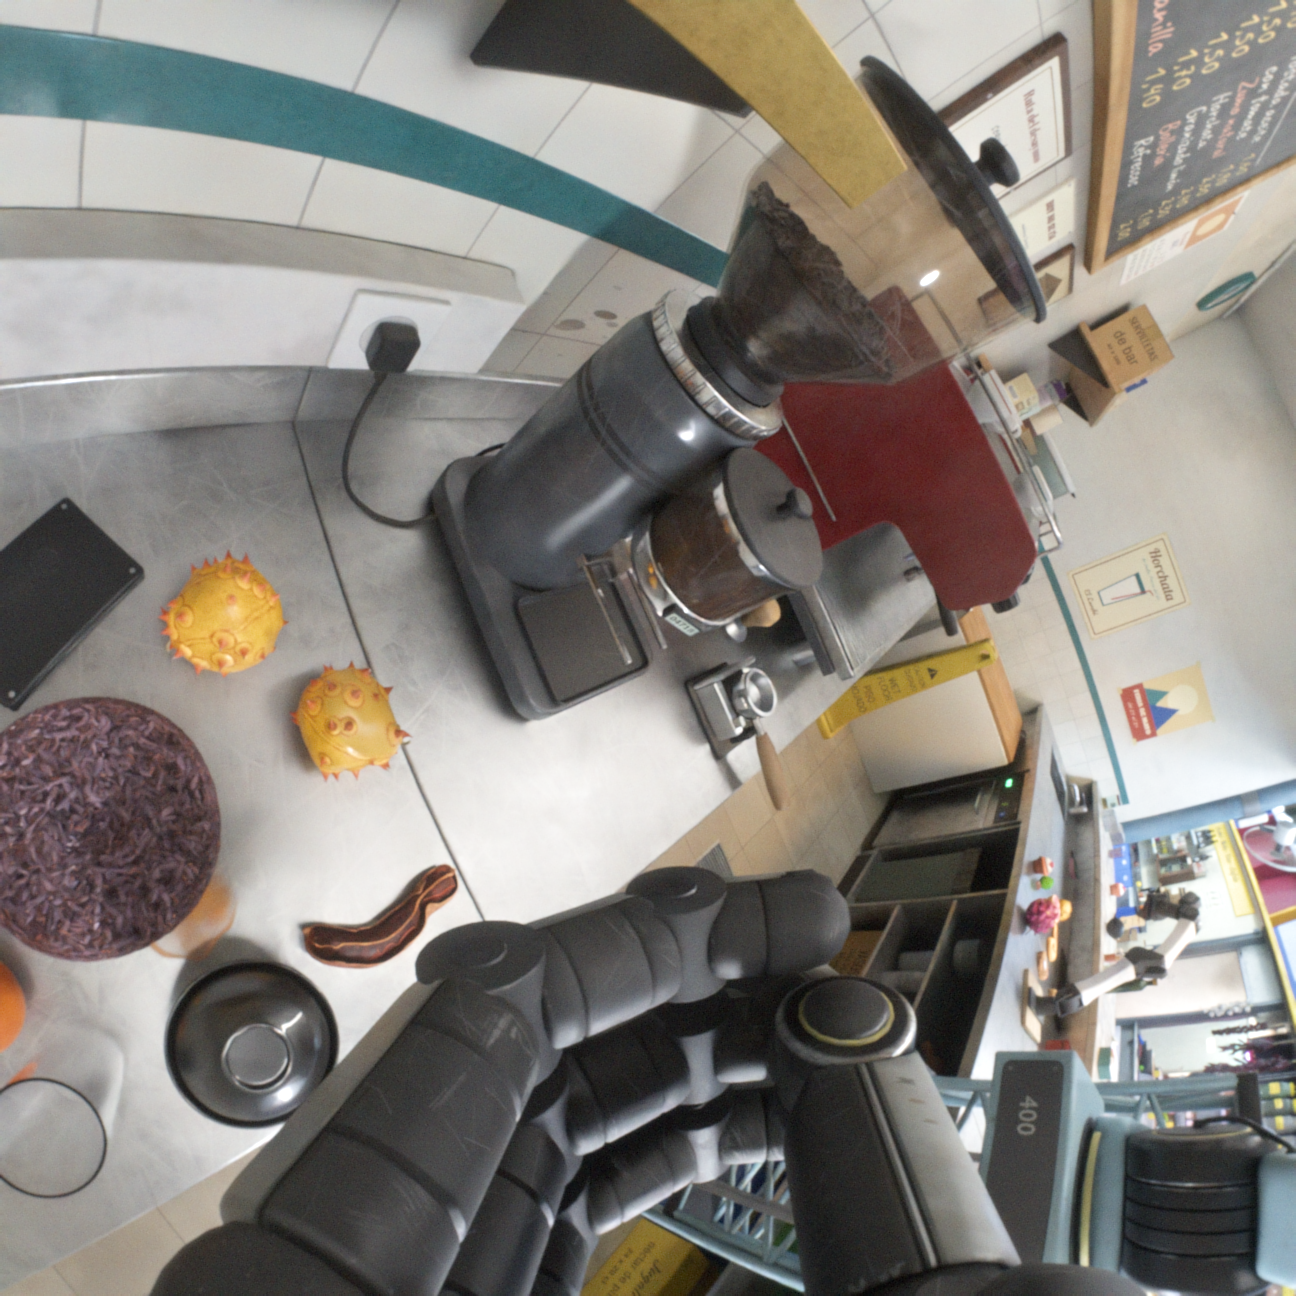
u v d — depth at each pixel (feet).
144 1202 0.654
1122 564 8.375
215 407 1.343
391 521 1.762
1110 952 6.134
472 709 1.775
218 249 0.842
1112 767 9.150
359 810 1.414
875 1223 0.166
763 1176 3.804
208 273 0.839
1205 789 7.984
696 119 1.175
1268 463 6.317
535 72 0.716
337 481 1.678
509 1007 0.243
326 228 1.050
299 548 1.524
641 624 2.474
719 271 1.922
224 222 0.861
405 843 1.471
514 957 0.274
